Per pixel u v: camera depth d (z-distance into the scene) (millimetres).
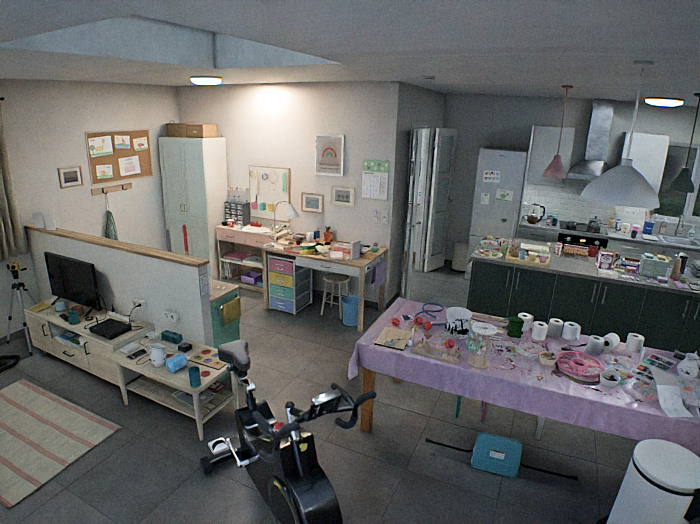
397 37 1968
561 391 2404
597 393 2383
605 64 2359
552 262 4148
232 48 3374
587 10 1281
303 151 5064
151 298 3530
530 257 4075
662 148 4921
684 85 2946
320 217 5218
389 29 1790
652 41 1622
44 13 1408
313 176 5101
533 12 1369
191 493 2555
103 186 4891
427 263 6415
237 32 1910
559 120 5628
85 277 3604
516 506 2523
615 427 2313
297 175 5190
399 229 5173
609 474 2750
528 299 4161
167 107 5529
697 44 1568
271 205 5370
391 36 1948
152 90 5263
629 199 2183
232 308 3574
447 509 2508
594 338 2827
